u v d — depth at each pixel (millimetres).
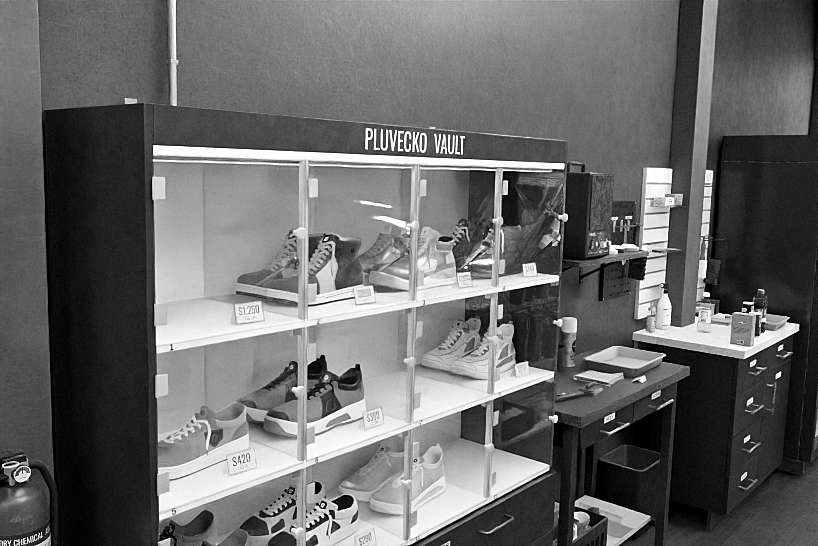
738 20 4605
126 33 1707
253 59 1972
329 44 2163
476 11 2658
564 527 2656
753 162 4416
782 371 4169
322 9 2130
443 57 2548
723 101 4550
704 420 3694
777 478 4399
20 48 1428
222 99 1913
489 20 2720
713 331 3983
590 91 3323
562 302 3321
